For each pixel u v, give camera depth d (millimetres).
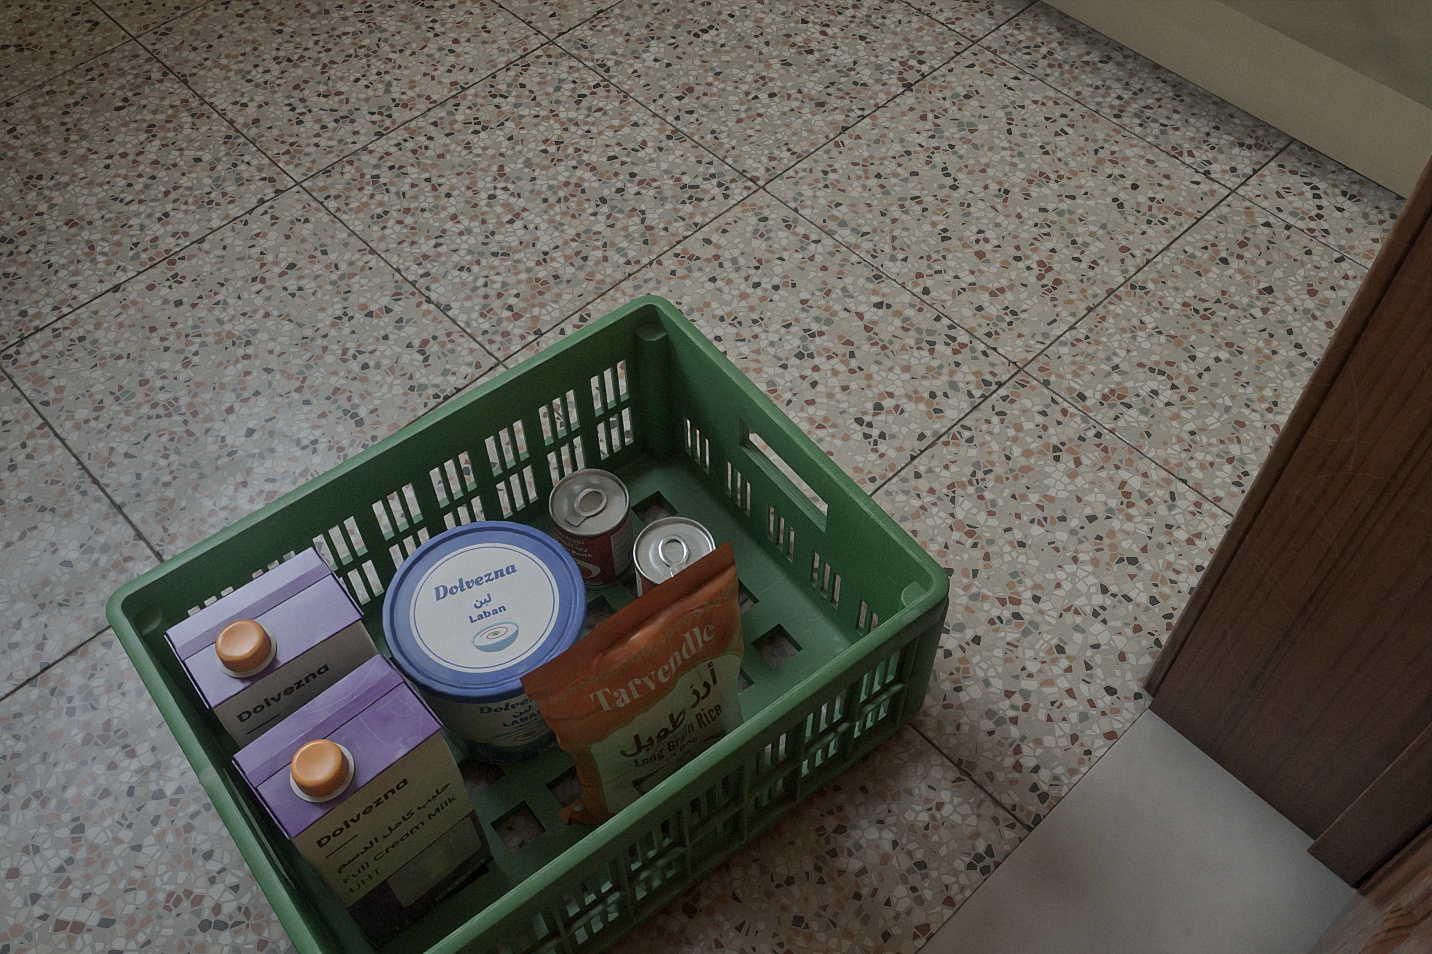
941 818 863
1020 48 1321
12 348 1111
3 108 1291
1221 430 1042
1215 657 817
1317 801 824
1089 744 892
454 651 786
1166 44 1283
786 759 799
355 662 745
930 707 909
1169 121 1255
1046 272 1144
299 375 1089
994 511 1001
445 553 826
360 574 897
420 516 901
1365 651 715
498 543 829
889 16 1355
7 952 822
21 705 920
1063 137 1244
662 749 765
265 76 1313
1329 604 714
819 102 1278
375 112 1279
